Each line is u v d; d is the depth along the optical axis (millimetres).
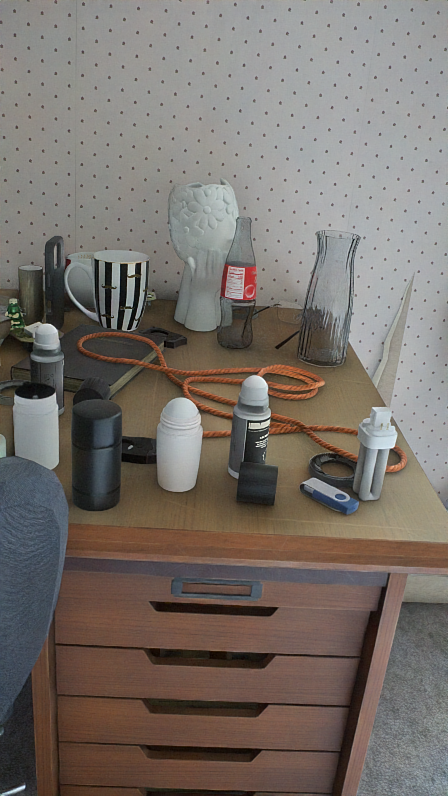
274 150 1317
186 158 1319
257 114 1291
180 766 885
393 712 1395
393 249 1396
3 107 1275
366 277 1417
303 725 861
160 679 826
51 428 739
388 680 1474
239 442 749
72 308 1300
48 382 849
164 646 806
